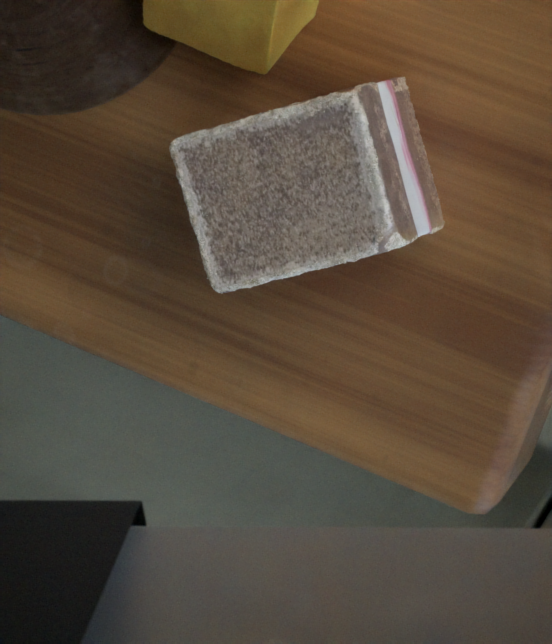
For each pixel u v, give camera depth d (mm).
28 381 722
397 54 274
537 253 272
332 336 285
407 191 261
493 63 270
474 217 274
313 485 713
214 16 260
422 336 280
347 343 284
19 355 748
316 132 251
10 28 280
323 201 253
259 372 290
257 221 257
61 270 297
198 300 291
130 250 293
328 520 682
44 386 722
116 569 61
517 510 763
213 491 673
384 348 283
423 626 56
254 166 255
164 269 292
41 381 727
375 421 285
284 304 286
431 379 281
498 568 61
